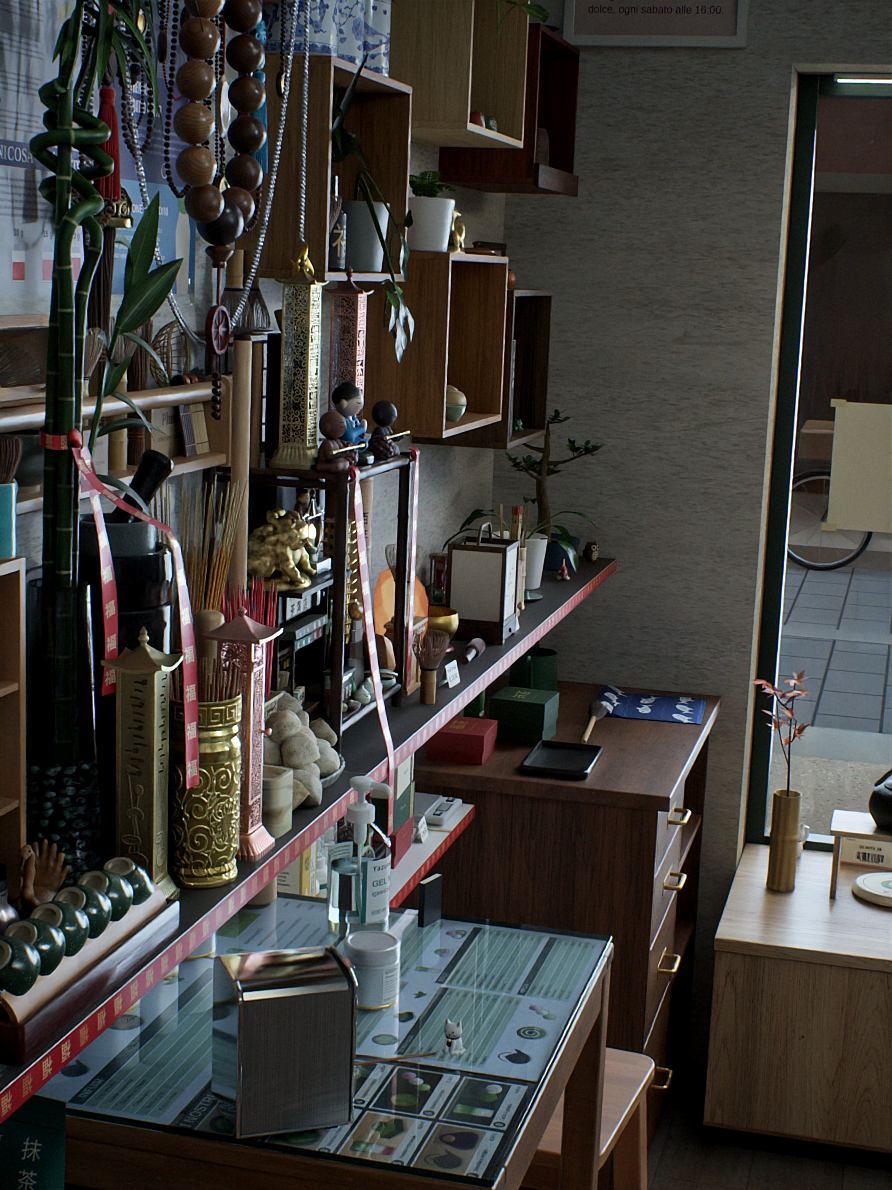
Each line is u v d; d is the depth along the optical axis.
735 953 3.691
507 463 4.109
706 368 3.959
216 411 2.115
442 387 2.903
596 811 3.309
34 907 1.629
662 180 3.917
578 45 3.902
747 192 3.875
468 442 3.403
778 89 3.823
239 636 1.887
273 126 2.434
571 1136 2.141
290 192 2.443
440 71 2.901
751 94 3.839
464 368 3.307
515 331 3.698
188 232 2.319
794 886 3.986
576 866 3.337
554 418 3.880
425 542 3.595
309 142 2.425
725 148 3.872
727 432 3.970
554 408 4.061
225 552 2.035
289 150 2.434
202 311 2.388
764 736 4.272
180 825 1.814
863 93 3.979
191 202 2.012
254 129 2.118
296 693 2.371
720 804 4.111
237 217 2.064
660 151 3.908
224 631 1.896
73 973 1.510
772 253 3.882
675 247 3.933
